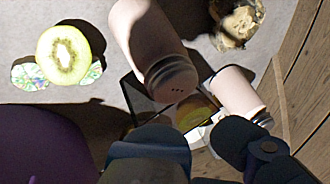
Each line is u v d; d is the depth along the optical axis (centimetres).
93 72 26.7
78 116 32.4
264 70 35.3
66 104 30.8
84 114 32.4
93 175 24.7
